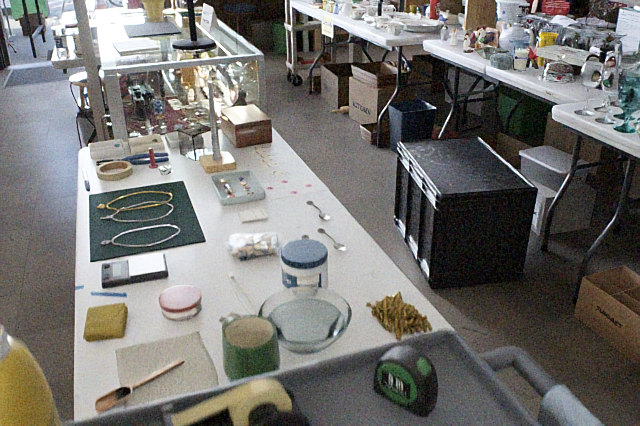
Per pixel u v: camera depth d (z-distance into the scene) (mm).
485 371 697
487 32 2869
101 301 1058
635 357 1941
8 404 449
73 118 4430
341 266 1156
